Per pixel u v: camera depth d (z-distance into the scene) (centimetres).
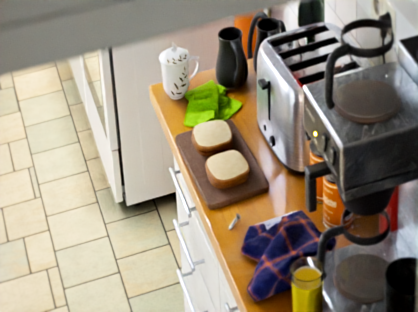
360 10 311.4
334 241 255.4
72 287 402.7
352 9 317.4
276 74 276.4
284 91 272.2
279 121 277.3
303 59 279.8
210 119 297.1
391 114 213.1
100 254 416.0
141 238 421.4
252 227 261.1
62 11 73.4
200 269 306.3
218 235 262.4
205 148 283.8
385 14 278.4
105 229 427.5
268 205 269.8
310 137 225.0
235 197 271.1
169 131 298.2
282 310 240.9
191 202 303.8
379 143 209.1
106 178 453.2
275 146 283.0
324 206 260.3
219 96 305.9
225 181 272.2
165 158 429.3
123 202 439.8
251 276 250.3
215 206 270.0
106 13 74.3
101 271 408.4
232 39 314.0
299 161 275.5
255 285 242.8
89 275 407.1
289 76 274.3
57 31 73.7
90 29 74.4
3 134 484.4
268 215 266.8
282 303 242.6
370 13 291.1
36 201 444.7
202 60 418.0
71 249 419.6
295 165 276.3
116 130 418.4
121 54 406.5
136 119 418.7
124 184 431.9
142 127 420.7
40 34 73.4
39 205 442.5
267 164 283.0
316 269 228.2
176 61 303.9
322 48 283.3
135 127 419.9
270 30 316.6
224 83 311.2
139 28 75.5
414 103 216.1
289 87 271.0
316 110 218.2
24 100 504.8
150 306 391.6
